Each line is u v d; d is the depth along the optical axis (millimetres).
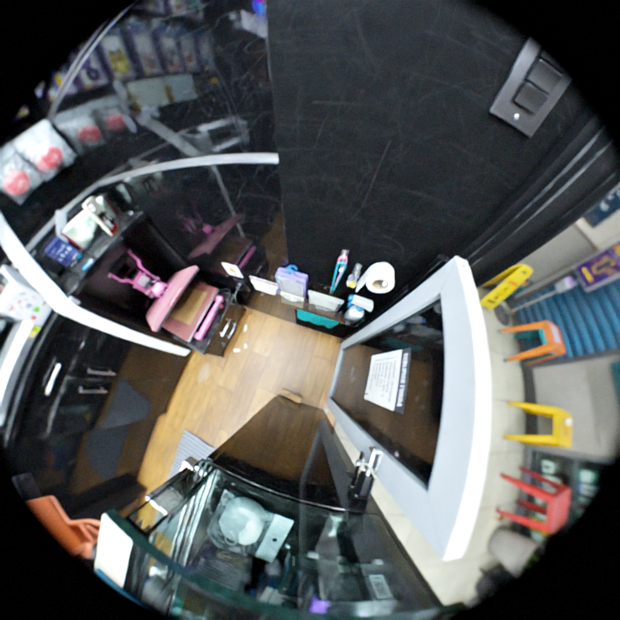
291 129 169
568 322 583
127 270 601
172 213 413
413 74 74
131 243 581
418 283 319
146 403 621
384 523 125
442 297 230
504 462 580
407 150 150
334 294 576
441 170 151
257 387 940
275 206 311
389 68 77
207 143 203
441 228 225
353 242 336
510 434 681
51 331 204
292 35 63
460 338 169
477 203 160
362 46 65
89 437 317
